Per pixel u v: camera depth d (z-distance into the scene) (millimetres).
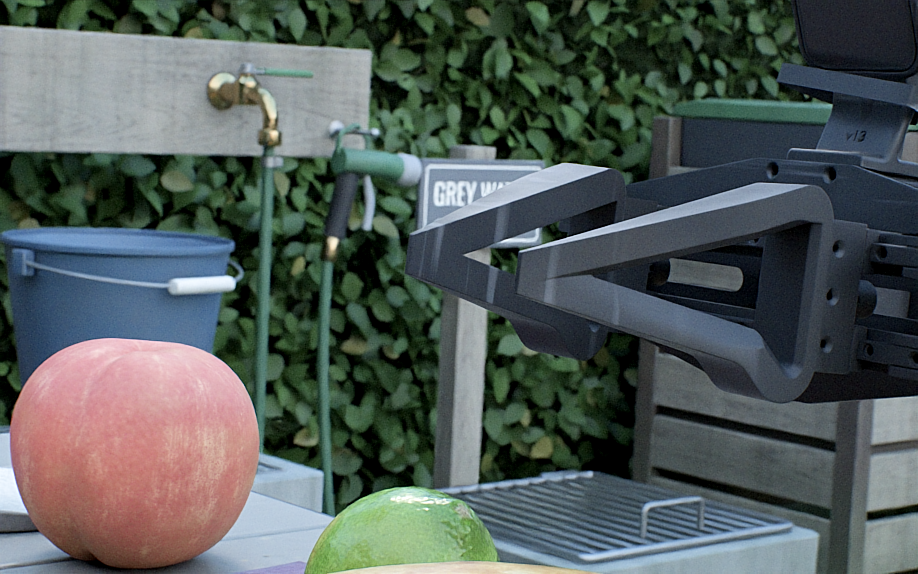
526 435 3622
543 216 531
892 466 3288
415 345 3417
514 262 3589
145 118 2703
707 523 2947
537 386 3625
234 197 3238
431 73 3432
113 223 3055
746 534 2889
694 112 3503
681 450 3513
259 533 733
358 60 2928
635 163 3713
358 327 3359
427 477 3453
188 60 2738
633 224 474
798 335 488
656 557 2756
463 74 3490
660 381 3549
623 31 3614
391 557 517
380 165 2891
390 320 3465
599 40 3538
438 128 3478
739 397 3408
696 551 2805
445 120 3449
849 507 3231
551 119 3631
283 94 2847
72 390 651
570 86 3629
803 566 2938
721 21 3913
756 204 477
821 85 562
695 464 3489
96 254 2302
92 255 2306
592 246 469
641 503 3182
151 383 646
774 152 3370
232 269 3170
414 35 3418
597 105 3716
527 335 553
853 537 3236
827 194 541
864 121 561
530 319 536
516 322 551
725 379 491
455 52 3473
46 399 652
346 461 3363
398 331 3416
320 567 527
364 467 3473
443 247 509
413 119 3432
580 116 3617
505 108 3551
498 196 531
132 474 638
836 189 538
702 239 474
